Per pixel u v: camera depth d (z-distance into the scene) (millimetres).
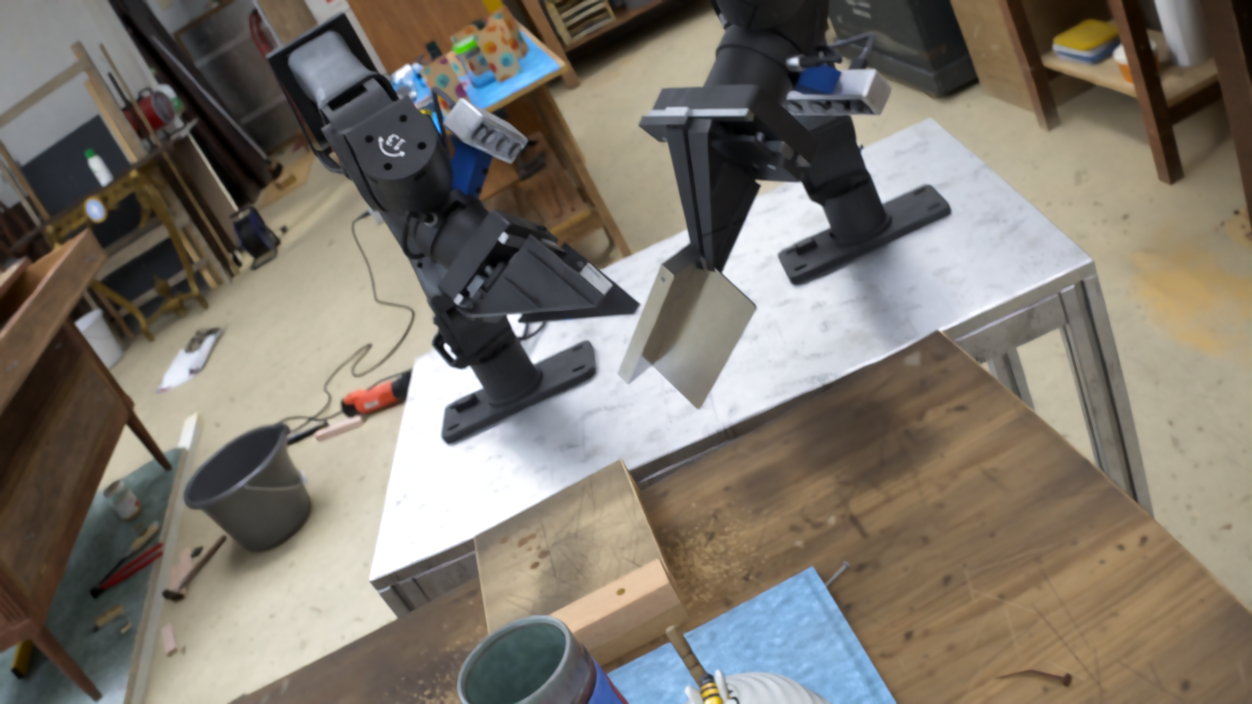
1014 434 782
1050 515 699
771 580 782
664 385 1104
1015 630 637
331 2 5997
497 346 1188
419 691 860
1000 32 2987
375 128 783
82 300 5927
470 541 1040
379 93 864
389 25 4249
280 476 2972
